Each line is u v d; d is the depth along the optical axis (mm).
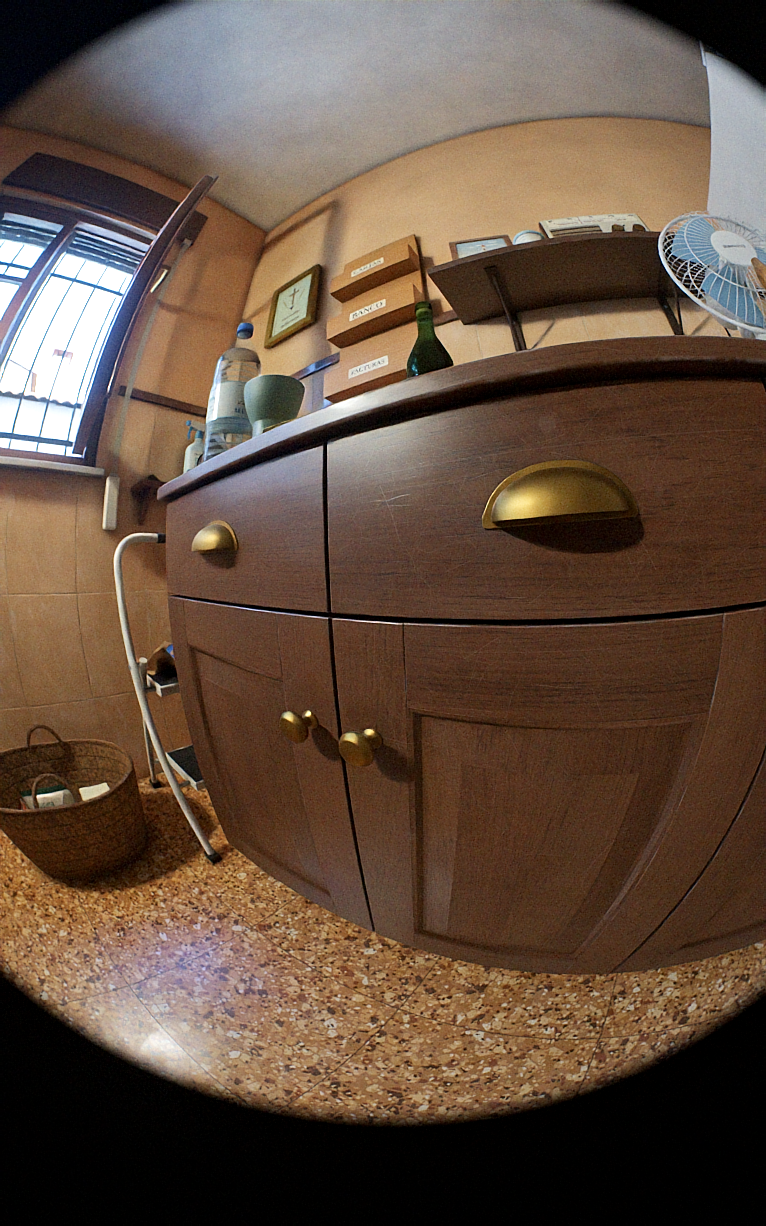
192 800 674
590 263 410
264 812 356
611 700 171
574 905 143
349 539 278
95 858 244
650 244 300
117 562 602
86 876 195
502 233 619
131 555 842
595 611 183
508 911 175
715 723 126
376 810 258
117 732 679
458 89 356
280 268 1104
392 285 769
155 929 166
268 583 330
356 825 270
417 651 244
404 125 604
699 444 146
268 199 998
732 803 95
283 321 1002
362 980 177
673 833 119
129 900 207
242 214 1057
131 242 651
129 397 789
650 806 142
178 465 1005
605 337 520
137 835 389
